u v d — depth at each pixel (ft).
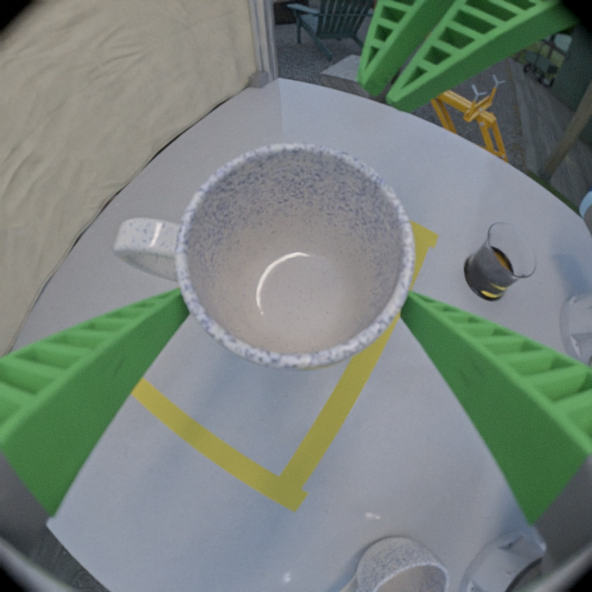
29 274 1.167
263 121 1.736
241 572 0.765
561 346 1.064
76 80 0.824
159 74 1.269
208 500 0.899
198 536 0.831
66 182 1.149
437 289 1.213
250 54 1.746
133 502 0.875
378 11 0.217
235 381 1.089
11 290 1.063
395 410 1.023
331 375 1.088
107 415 0.173
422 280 1.232
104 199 1.491
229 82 1.798
